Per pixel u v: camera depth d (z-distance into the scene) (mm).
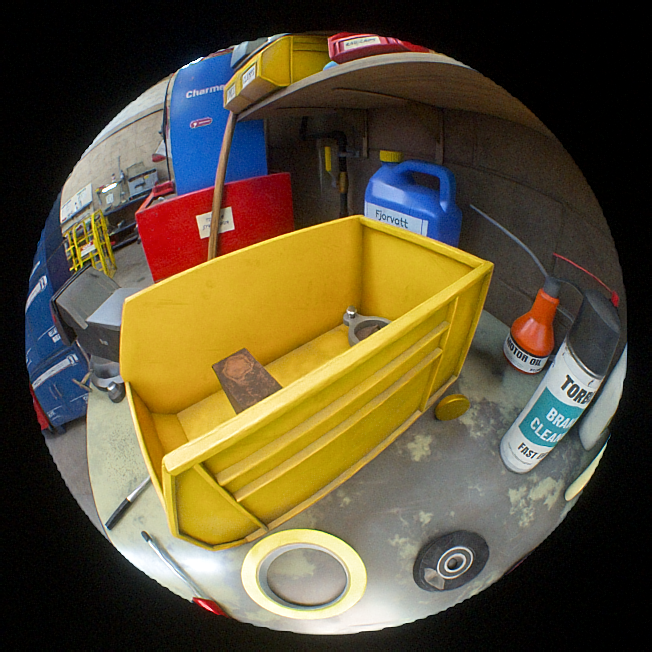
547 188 287
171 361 295
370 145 626
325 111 610
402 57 134
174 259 759
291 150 1019
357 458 274
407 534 215
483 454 275
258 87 339
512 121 254
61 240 905
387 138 563
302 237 335
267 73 290
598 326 126
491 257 465
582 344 148
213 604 122
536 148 257
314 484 238
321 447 188
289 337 405
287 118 933
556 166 238
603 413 191
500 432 294
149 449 209
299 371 390
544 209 315
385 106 476
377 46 142
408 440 304
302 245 341
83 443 1156
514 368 373
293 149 1000
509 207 381
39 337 816
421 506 238
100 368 354
